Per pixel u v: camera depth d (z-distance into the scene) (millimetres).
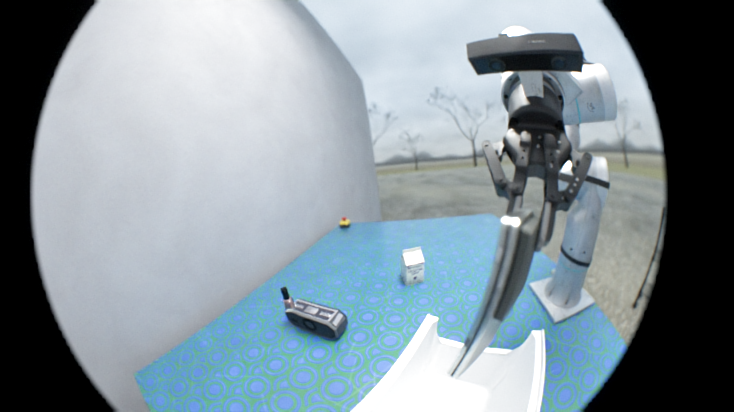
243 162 772
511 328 261
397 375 147
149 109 315
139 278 262
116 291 163
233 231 689
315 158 1446
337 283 695
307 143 1341
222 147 655
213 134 606
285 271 827
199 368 218
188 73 434
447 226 1119
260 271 802
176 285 390
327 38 1821
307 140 1343
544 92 92
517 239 72
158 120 360
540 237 83
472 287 492
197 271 489
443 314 419
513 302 76
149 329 222
